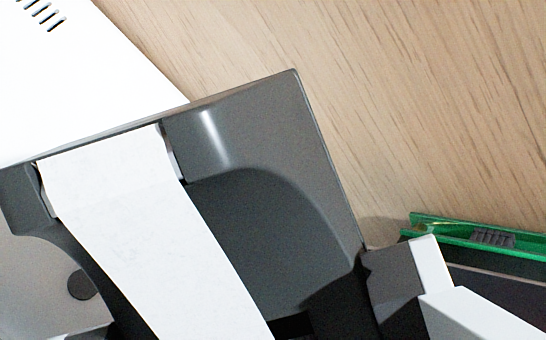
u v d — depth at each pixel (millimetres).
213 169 95
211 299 115
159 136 96
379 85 260
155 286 112
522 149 246
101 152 97
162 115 109
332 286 133
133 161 97
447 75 241
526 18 213
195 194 109
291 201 119
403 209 300
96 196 99
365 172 297
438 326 118
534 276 254
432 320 118
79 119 287
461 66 236
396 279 124
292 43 268
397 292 121
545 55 218
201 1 279
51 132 279
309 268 132
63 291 263
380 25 241
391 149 279
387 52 248
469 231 282
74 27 300
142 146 96
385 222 313
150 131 96
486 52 227
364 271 130
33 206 100
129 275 110
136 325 140
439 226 289
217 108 95
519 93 232
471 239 274
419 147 271
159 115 115
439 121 257
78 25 301
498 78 232
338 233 128
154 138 96
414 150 273
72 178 98
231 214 120
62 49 293
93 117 291
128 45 311
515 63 225
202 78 311
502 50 224
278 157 111
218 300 115
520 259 262
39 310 257
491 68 231
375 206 309
